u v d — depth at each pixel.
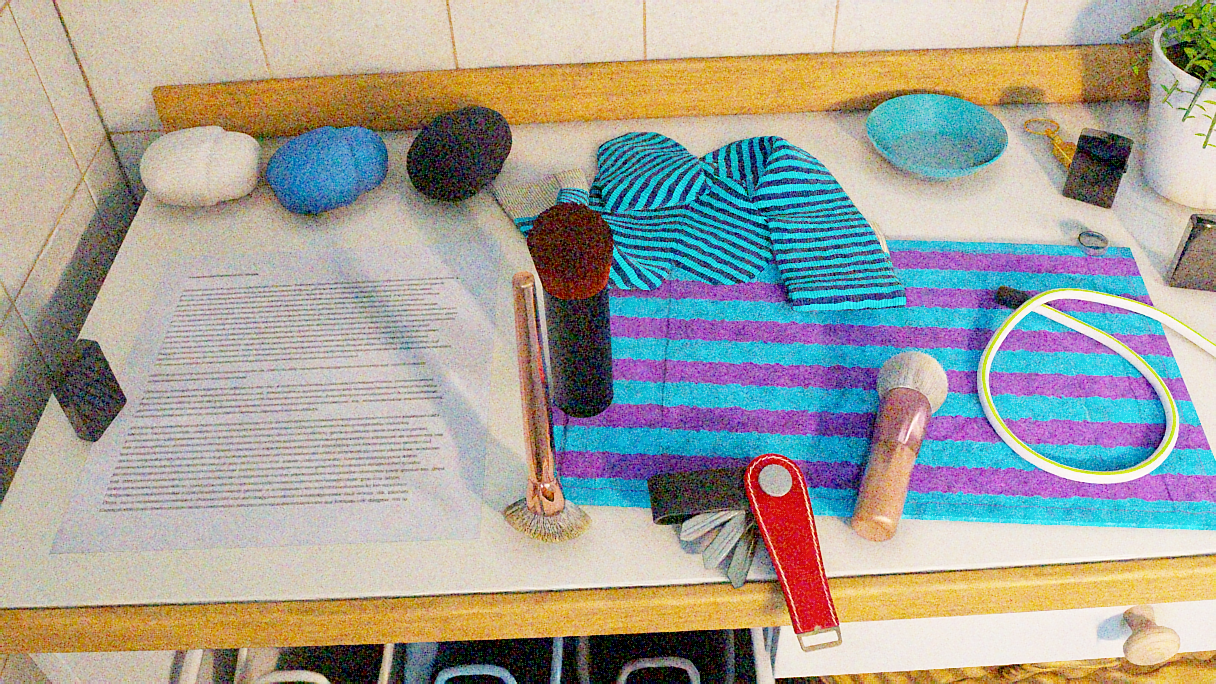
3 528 0.598
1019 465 0.603
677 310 0.706
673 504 0.564
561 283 0.562
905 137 0.842
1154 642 0.607
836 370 0.662
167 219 0.804
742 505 0.567
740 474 0.577
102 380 0.638
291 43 0.835
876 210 0.783
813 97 0.869
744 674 1.406
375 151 0.792
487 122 0.803
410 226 0.787
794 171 0.792
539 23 0.831
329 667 1.088
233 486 0.615
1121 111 0.871
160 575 0.572
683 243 0.750
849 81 0.860
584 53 0.851
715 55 0.856
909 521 0.583
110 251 0.883
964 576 0.556
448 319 0.712
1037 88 0.869
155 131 0.887
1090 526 0.576
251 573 0.572
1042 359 0.663
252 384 0.674
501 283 0.737
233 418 0.654
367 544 0.584
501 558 0.575
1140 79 0.865
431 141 0.780
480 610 0.553
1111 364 0.657
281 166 0.771
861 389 0.649
